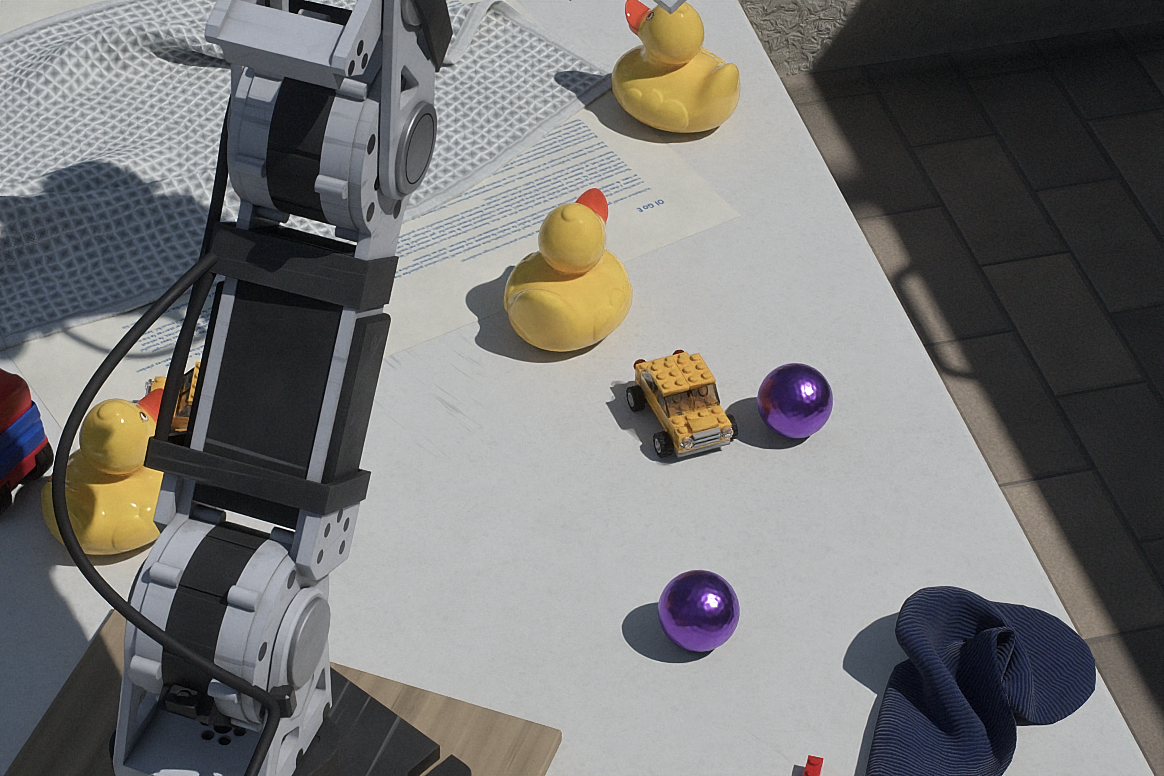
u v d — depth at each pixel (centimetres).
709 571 147.0
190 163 176.2
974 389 272.3
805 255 171.6
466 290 168.4
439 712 143.1
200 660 122.2
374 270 124.2
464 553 152.6
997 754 142.3
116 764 129.2
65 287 167.3
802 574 152.1
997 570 152.7
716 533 154.2
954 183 295.5
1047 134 302.0
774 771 142.1
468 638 148.1
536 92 182.5
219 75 183.0
